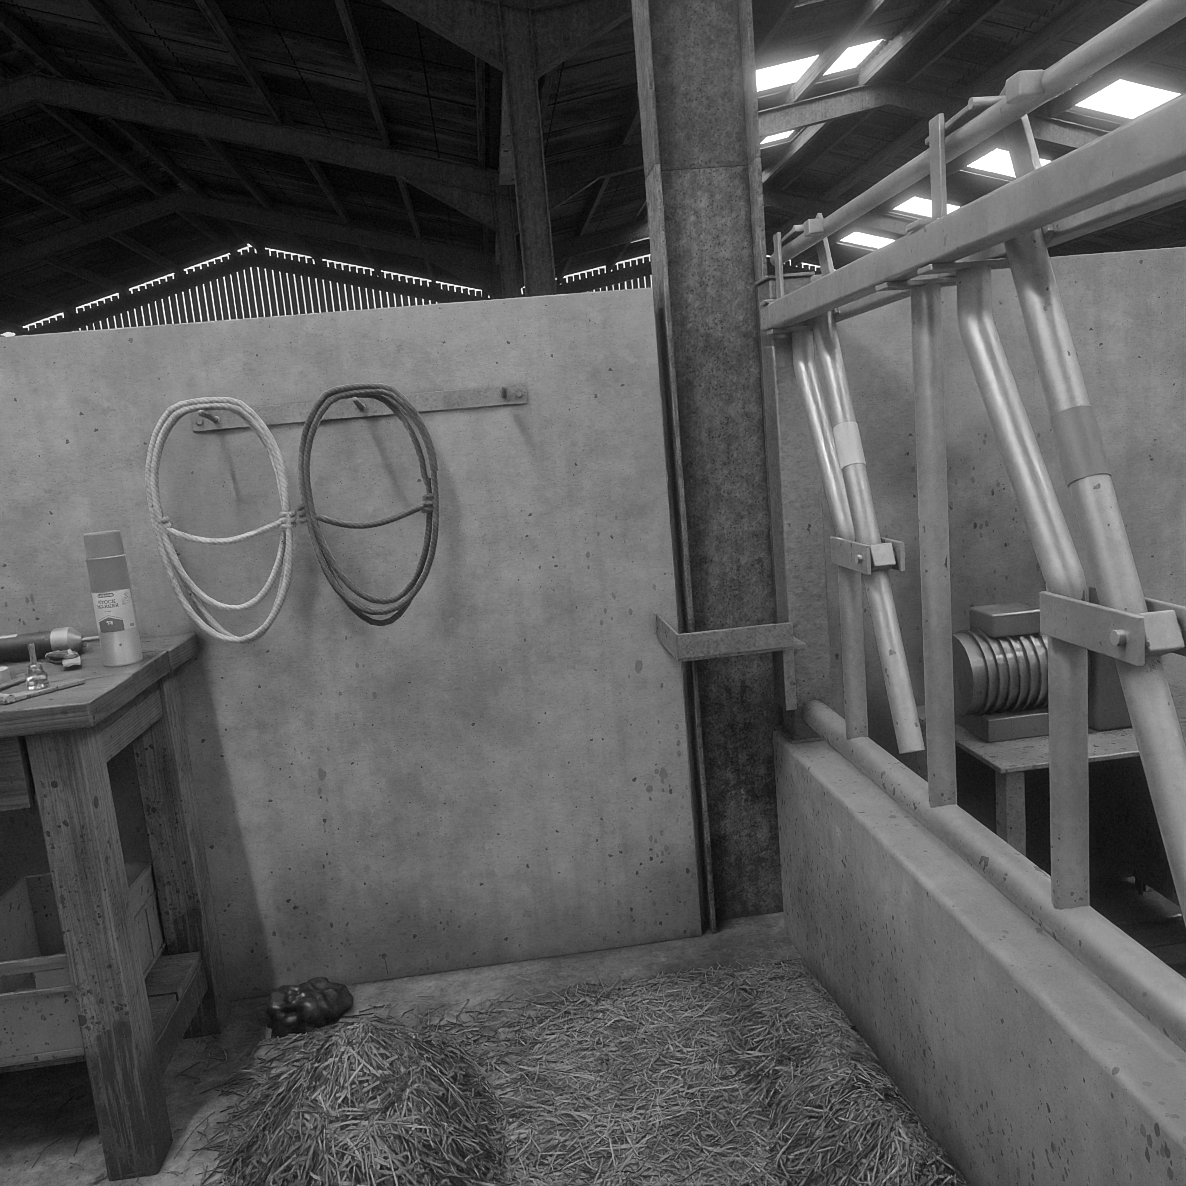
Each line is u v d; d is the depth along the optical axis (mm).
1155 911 2268
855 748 1835
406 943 2261
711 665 2305
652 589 2198
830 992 1996
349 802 2197
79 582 2063
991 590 2285
